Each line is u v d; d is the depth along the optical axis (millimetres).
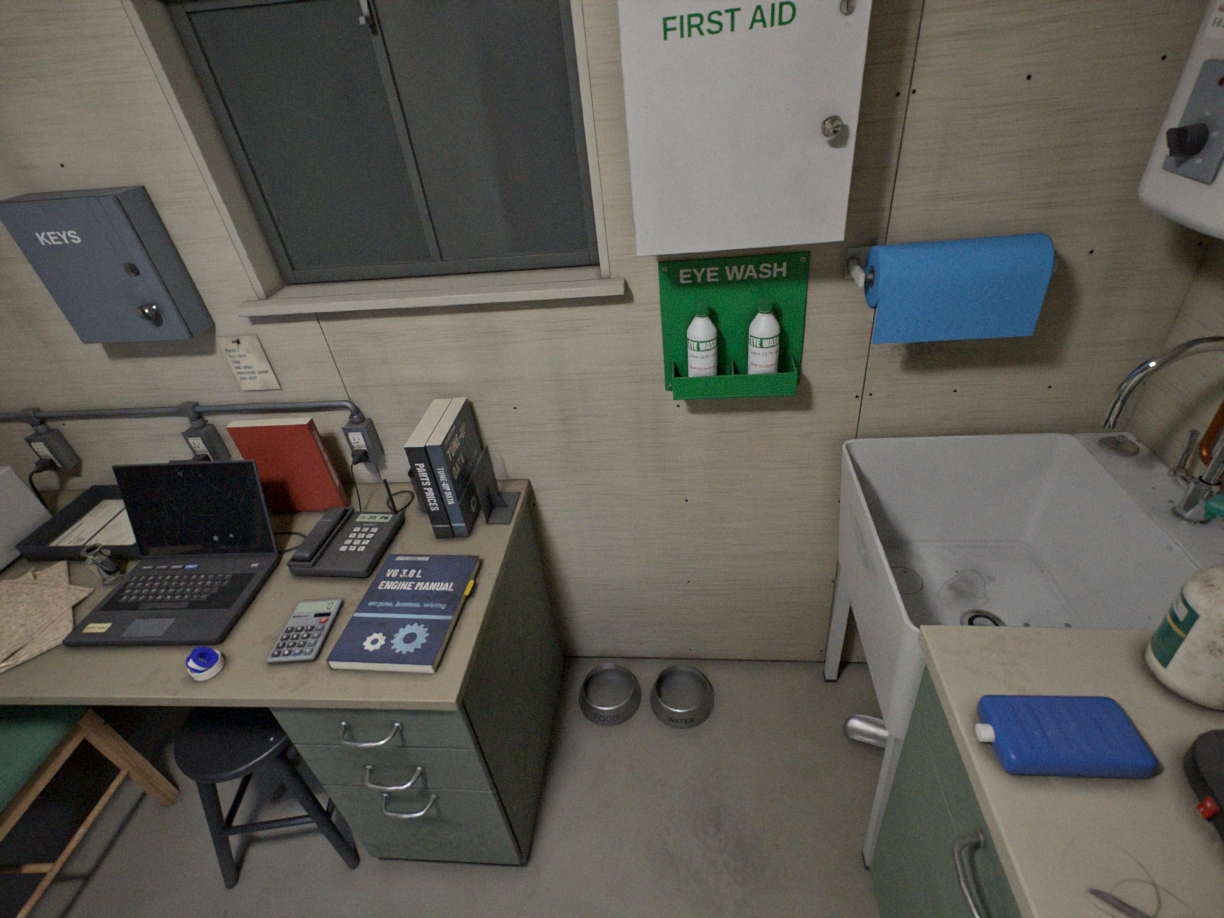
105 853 1730
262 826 1546
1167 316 1258
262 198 1373
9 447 1760
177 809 1804
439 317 1406
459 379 1495
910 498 1524
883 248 1140
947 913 968
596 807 1681
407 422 1583
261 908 1576
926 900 1059
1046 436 1403
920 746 1053
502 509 1548
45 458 1696
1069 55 1035
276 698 1171
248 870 1651
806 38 927
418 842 1516
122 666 1272
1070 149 1109
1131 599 1212
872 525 1223
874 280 1161
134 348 1533
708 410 1479
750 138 1007
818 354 1371
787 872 1518
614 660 2050
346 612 1326
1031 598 1426
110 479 1796
